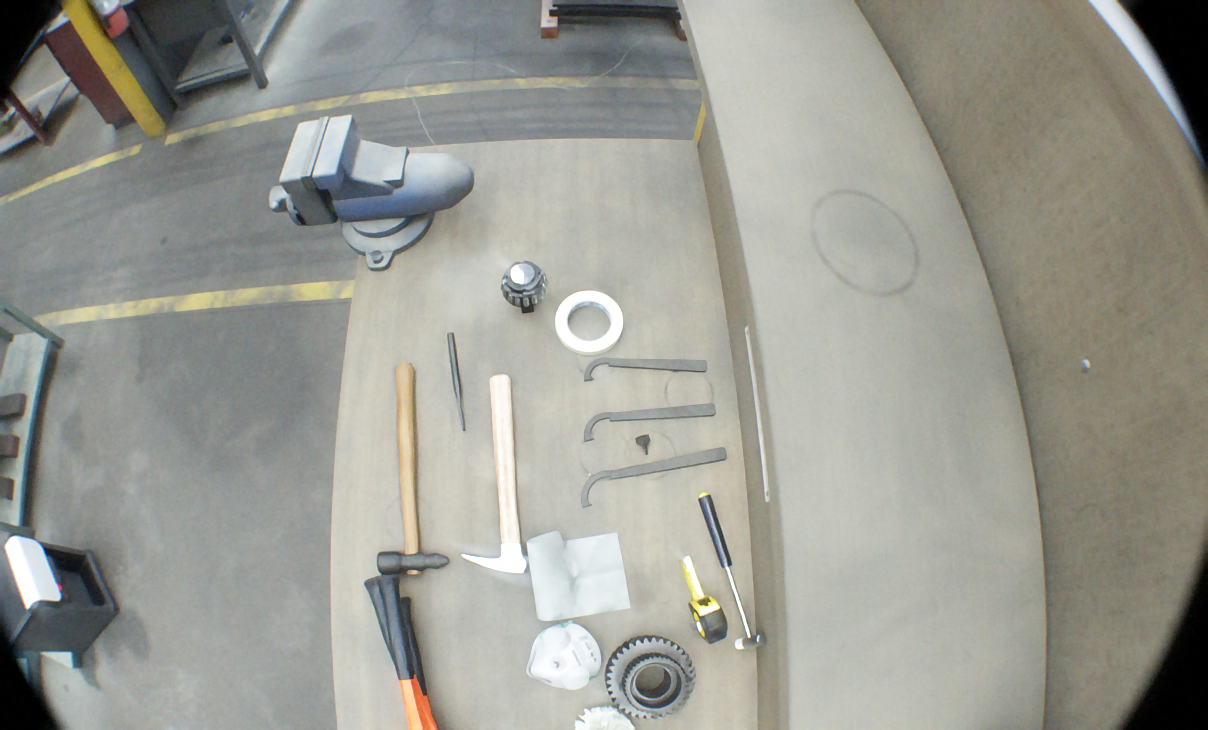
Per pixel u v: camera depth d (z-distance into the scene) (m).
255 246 2.112
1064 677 0.230
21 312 1.598
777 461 0.299
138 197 2.229
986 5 0.284
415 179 0.959
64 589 1.363
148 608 1.553
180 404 1.854
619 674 0.771
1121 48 0.173
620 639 0.836
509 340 1.012
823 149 0.382
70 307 1.994
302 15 2.739
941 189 0.377
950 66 0.353
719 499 0.922
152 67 2.134
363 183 0.926
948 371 0.321
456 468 0.928
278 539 1.702
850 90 0.411
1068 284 0.265
